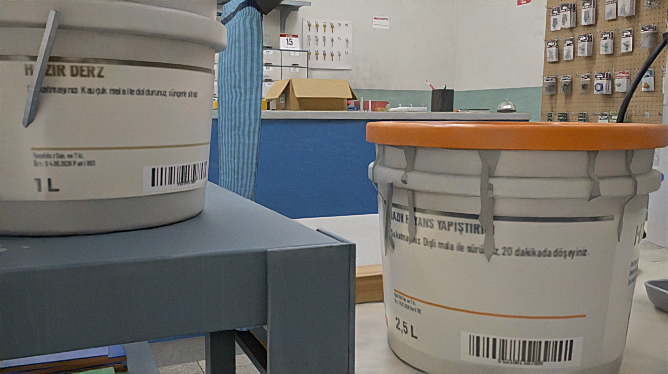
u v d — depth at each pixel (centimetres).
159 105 26.2
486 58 472.2
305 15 454.9
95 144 24.9
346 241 24.8
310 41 457.3
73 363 72.9
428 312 37.9
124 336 21.7
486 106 474.3
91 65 24.3
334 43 464.9
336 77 469.9
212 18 29.3
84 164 24.9
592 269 35.3
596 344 36.6
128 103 25.3
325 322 24.3
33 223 24.9
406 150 37.1
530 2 426.7
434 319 37.7
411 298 38.9
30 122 24.0
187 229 27.0
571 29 391.0
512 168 33.9
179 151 27.6
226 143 51.4
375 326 47.8
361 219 88.9
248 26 49.1
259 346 81.1
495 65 462.9
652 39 335.4
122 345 78.9
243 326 23.4
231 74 50.3
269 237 25.4
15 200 24.7
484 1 472.0
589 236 34.8
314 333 24.2
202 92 28.7
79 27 23.6
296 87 260.1
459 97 505.6
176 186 27.7
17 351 20.5
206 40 27.6
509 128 33.1
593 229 34.8
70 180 24.8
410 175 36.6
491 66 467.1
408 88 495.3
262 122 230.3
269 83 423.4
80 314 21.1
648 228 81.0
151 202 26.8
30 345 20.6
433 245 36.8
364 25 474.2
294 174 237.5
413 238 37.8
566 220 34.3
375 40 479.2
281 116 231.5
